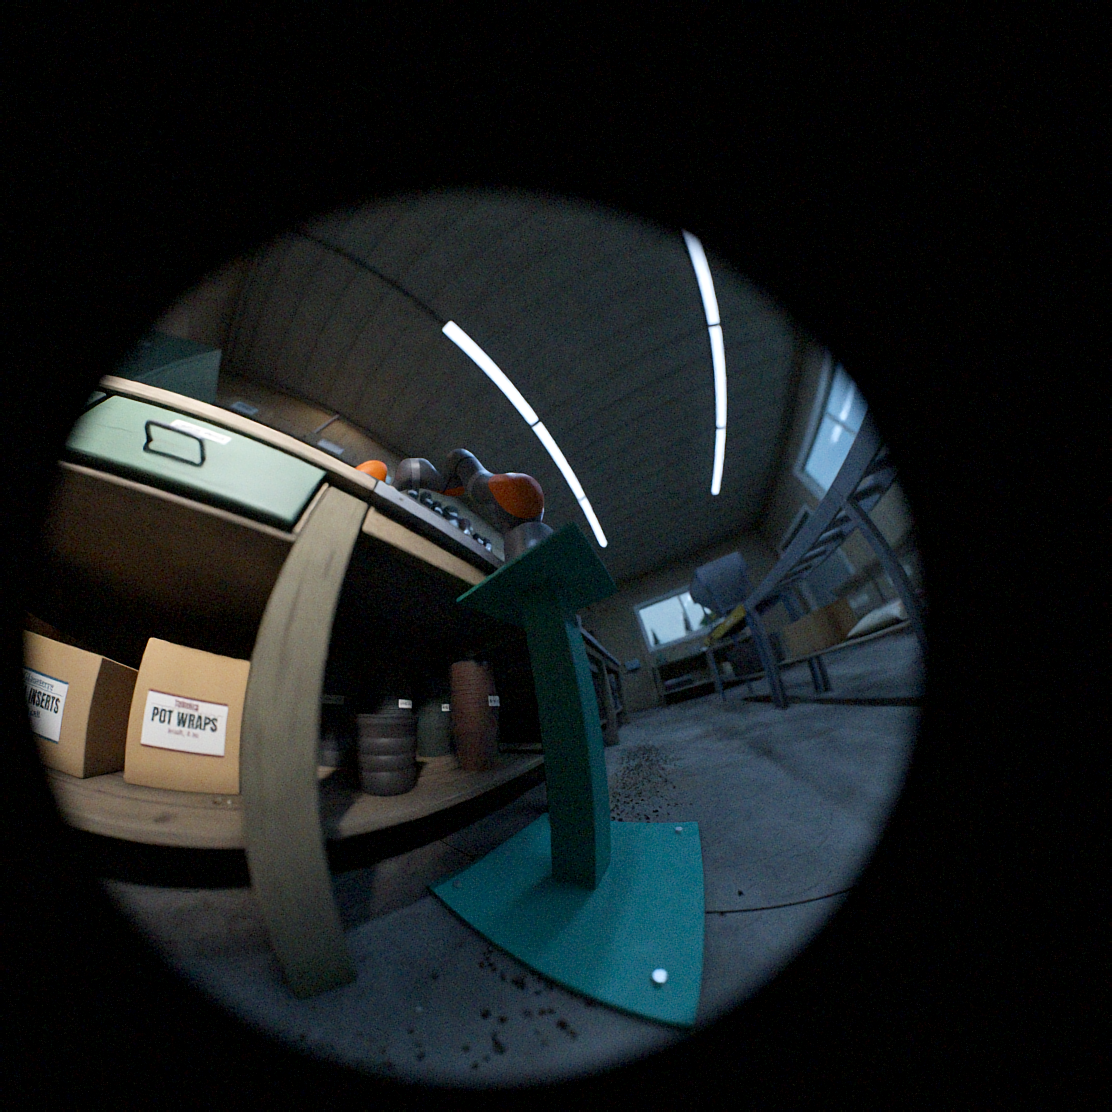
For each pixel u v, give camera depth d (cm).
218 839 8.5
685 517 243.1
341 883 24.3
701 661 276.5
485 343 83.0
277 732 16.3
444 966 9.9
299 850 12.4
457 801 35.6
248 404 44.1
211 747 18.3
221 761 18.9
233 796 17.9
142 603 18.8
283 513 20.6
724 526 237.8
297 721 18.4
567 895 21.4
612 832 37.5
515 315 60.2
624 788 63.2
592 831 26.2
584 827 27.5
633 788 60.7
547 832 45.9
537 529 50.0
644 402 110.2
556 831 30.9
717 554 270.1
